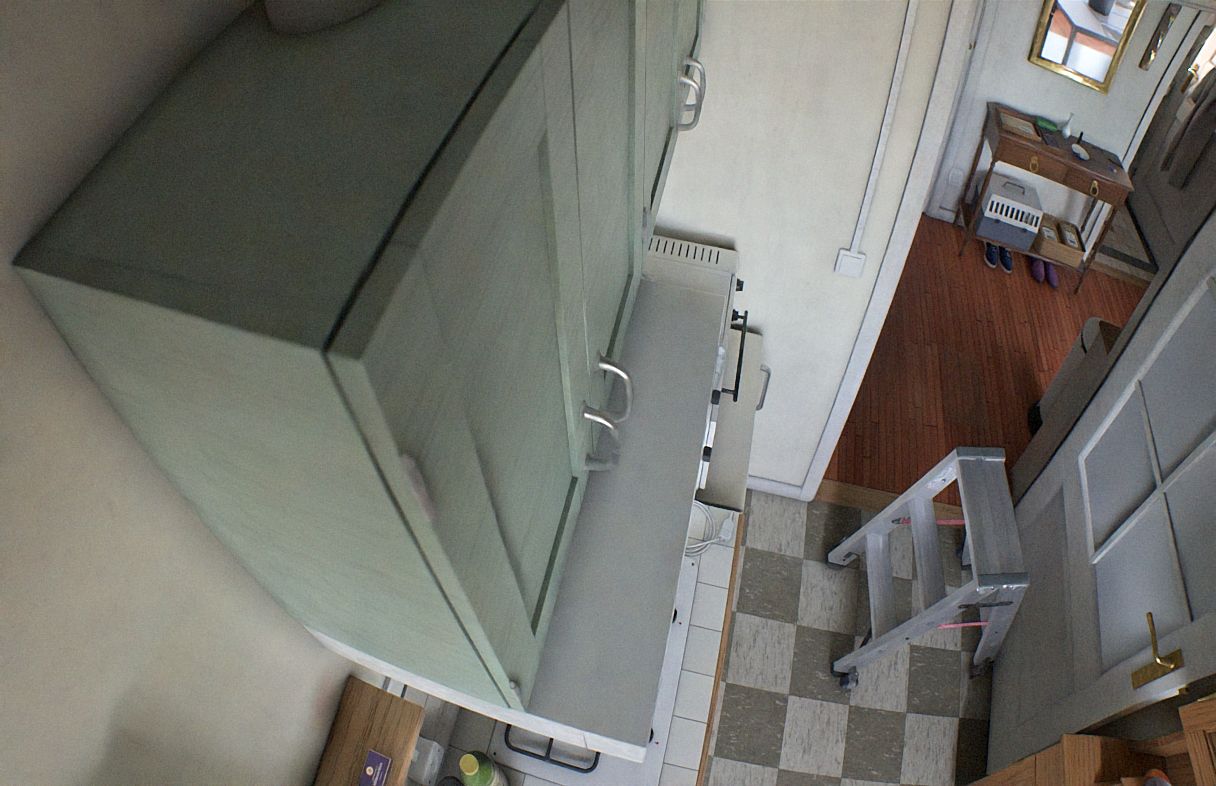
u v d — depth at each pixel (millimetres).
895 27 1278
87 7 317
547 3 425
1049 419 2339
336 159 325
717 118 1592
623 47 667
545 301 535
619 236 822
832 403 2212
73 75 320
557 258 524
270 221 299
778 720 2152
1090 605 1561
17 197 298
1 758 319
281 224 297
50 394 345
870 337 1930
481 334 403
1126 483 1516
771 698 2200
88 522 389
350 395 271
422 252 290
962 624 1916
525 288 476
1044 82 2805
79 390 372
